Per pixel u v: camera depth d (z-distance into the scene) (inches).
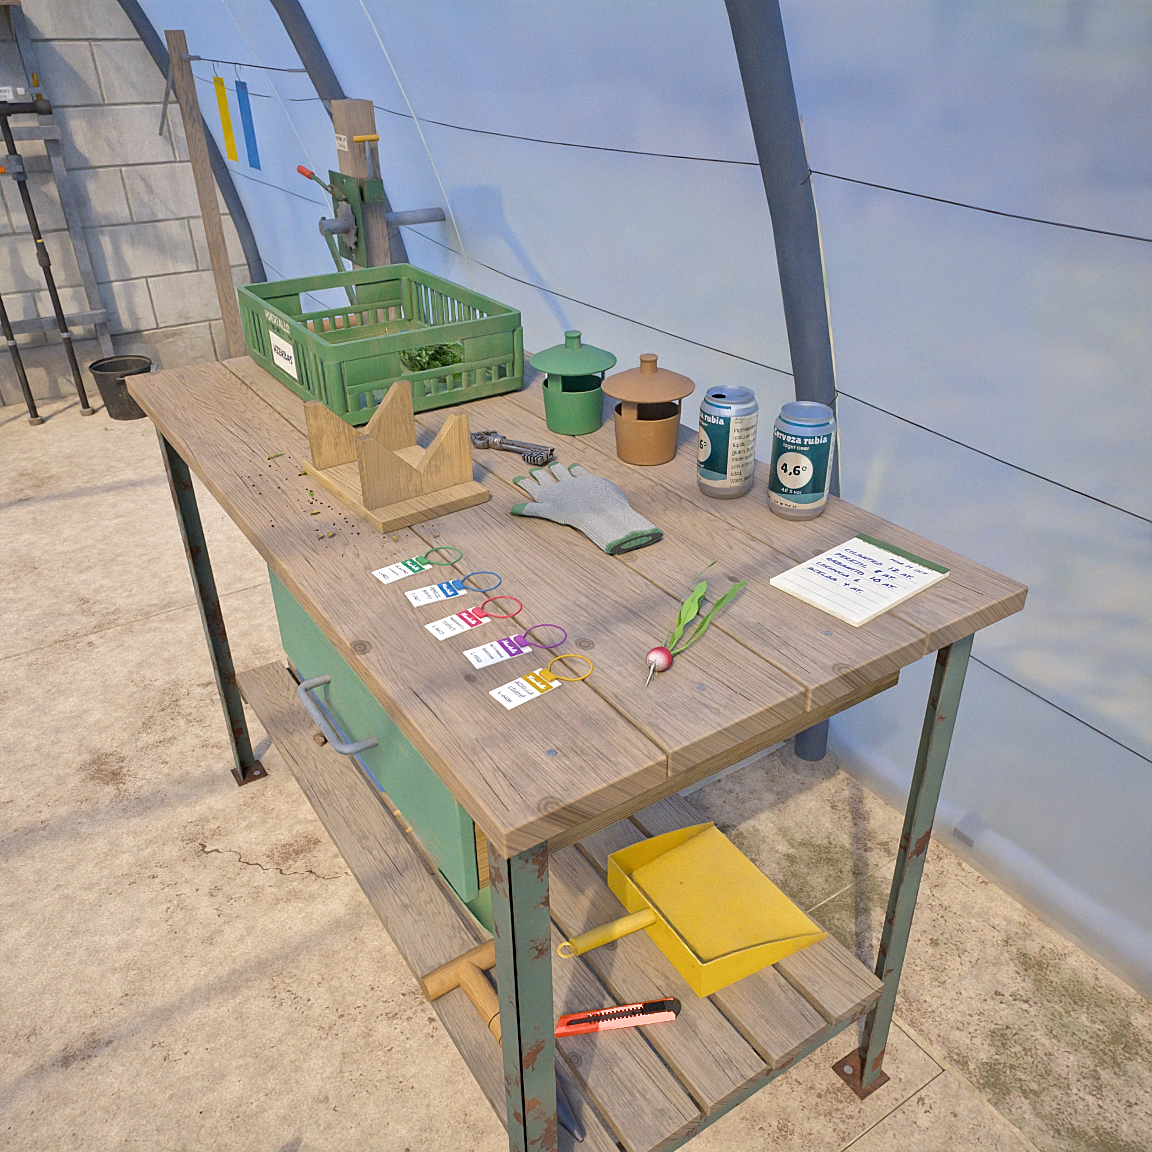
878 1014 50.74
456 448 44.81
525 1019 33.67
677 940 49.06
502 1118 43.84
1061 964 60.20
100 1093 54.33
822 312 55.56
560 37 61.53
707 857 56.59
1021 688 57.90
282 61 104.09
